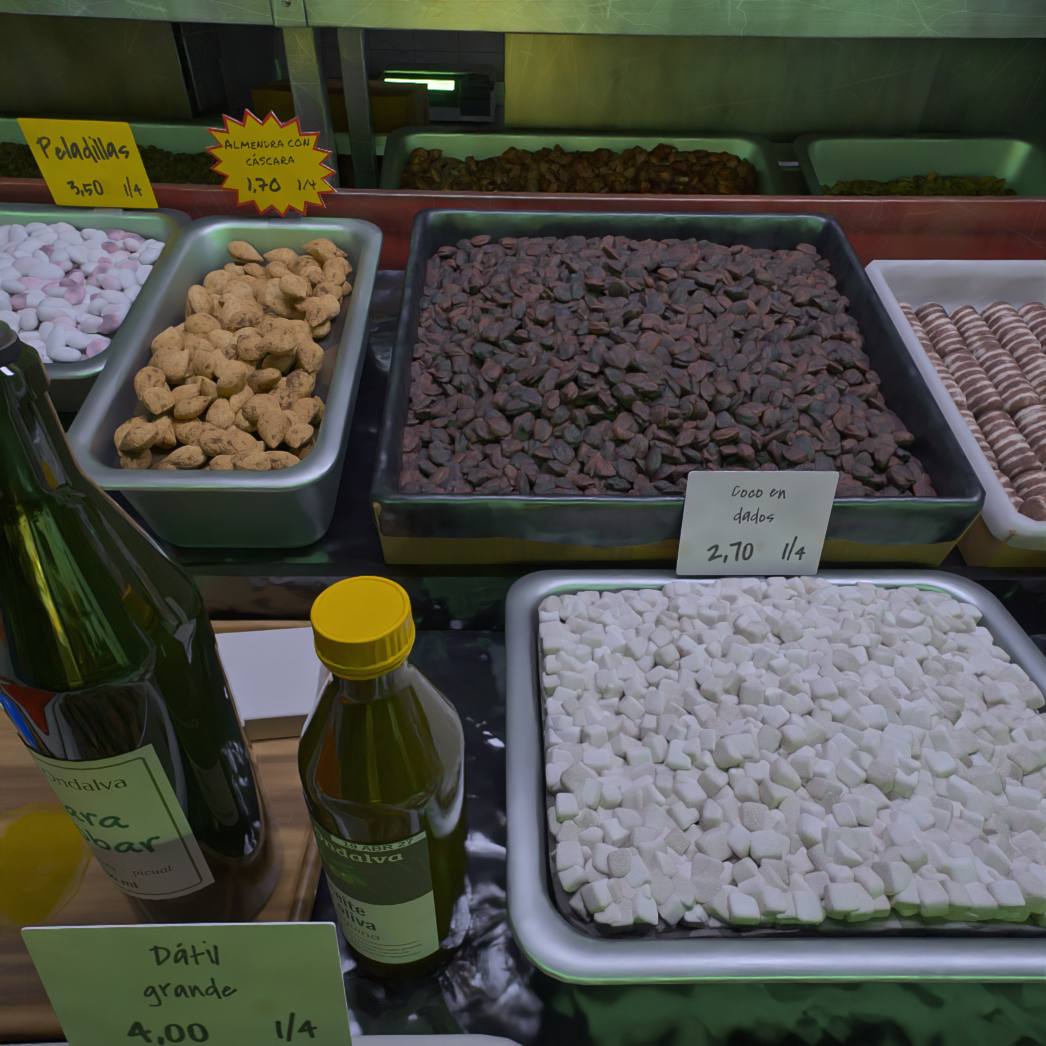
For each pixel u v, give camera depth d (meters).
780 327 0.600
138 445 0.467
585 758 0.377
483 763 0.448
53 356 0.587
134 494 0.480
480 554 0.508
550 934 0.307
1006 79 0.982
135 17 0.659
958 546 0.554
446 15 0.660
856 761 0.359
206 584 0.505
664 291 0.580
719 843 0.339
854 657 0.402
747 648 0.413
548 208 0.745
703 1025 0.340
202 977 0.274
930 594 0.473
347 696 0.255
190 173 0.912
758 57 0.950
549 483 0.496
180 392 0.501
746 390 0.524
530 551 0.506
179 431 0.494
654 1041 0.334
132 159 0.679
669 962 0.300
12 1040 0.327
